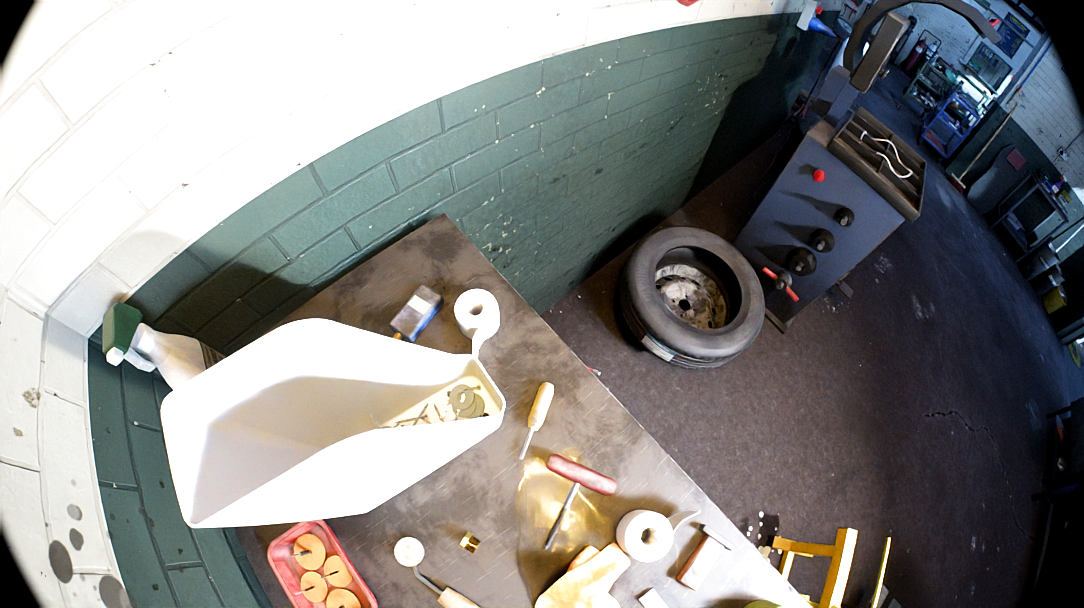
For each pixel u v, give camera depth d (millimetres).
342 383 333
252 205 418
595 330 1550
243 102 317
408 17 382
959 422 1248
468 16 435
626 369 1466
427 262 625
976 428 1211
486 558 405
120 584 161
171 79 233
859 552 1015
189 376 363
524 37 524
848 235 1046
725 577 383
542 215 1000
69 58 128
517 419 499
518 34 513
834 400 1376
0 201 123
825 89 1078
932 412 1299
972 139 2109
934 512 1030
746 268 1344
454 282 606
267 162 394
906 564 934
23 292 185
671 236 1412
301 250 536
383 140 506
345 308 578
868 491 1147
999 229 2204
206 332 480
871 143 959
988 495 990
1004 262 1948
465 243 646
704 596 372
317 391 315
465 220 791
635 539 377
